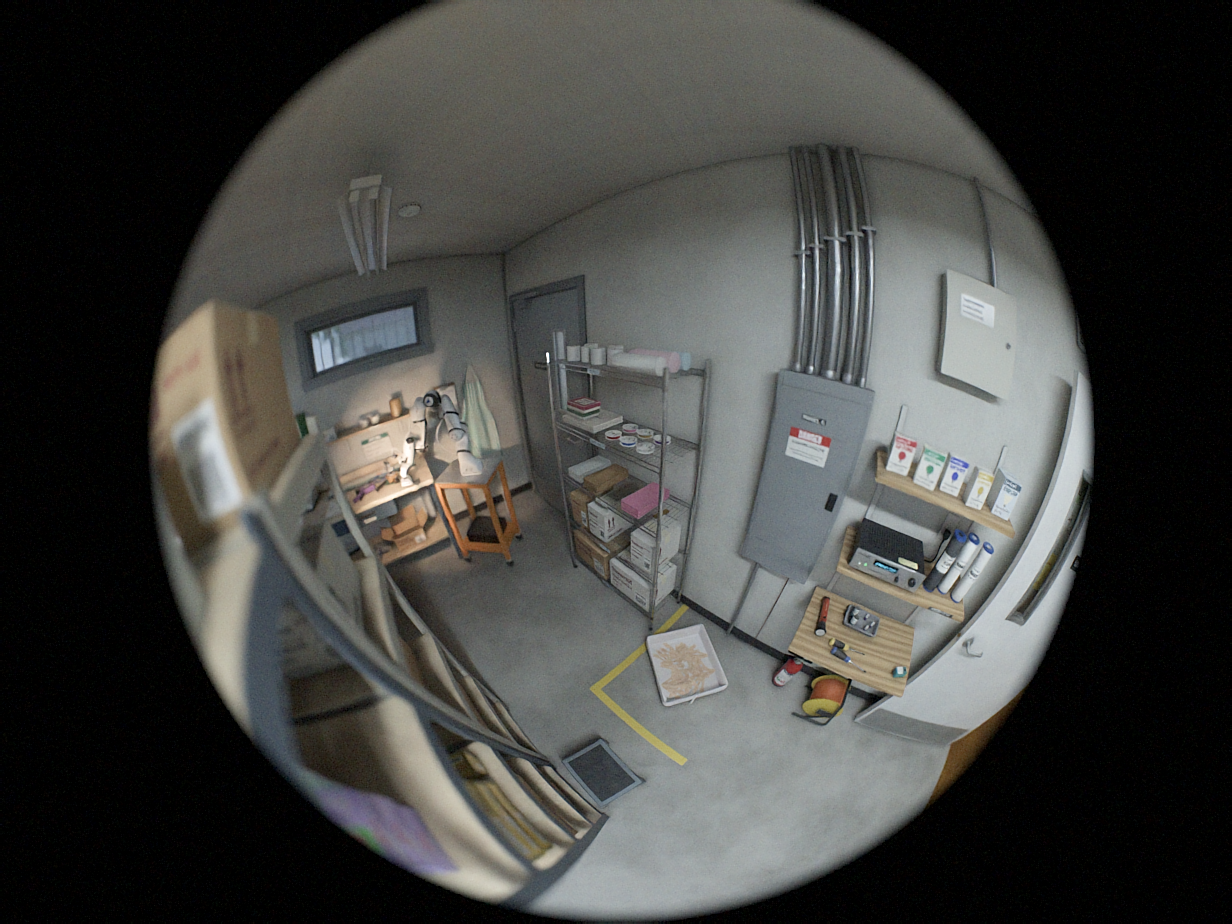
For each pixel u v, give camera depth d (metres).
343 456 1.814
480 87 0.299
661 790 0.736
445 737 0.439
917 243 0.451
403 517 2.203
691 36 0.165
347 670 0.283
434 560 2.289
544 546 2.581
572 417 1.753
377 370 1.901
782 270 0.892
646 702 1.280
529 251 2.062
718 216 0.977
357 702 0.236
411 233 1.249
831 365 0.837
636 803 0.666
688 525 1.707
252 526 0.115
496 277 2.433
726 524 1.488
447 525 2.188
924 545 0.688
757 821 0.413
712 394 1.329
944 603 0.454
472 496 2.936
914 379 0.643
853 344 0.757
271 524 0.159
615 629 1.795
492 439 2.941
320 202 0.427
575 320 1.902
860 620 0.867
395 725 0.229
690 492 1.619
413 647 0.709
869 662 0.664
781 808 0.443
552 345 2.196
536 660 1.538
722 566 1.591
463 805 0.135
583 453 2.335
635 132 0.668
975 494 0.399
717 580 1.653
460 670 0.926
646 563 1.596
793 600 1.260
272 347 0.258
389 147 0.391
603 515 1.776
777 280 0.923
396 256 1.563
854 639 0.795
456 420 1.914
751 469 1.287
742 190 0.847
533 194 1.185
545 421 2.666
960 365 0.441
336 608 0.248
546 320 2.165
